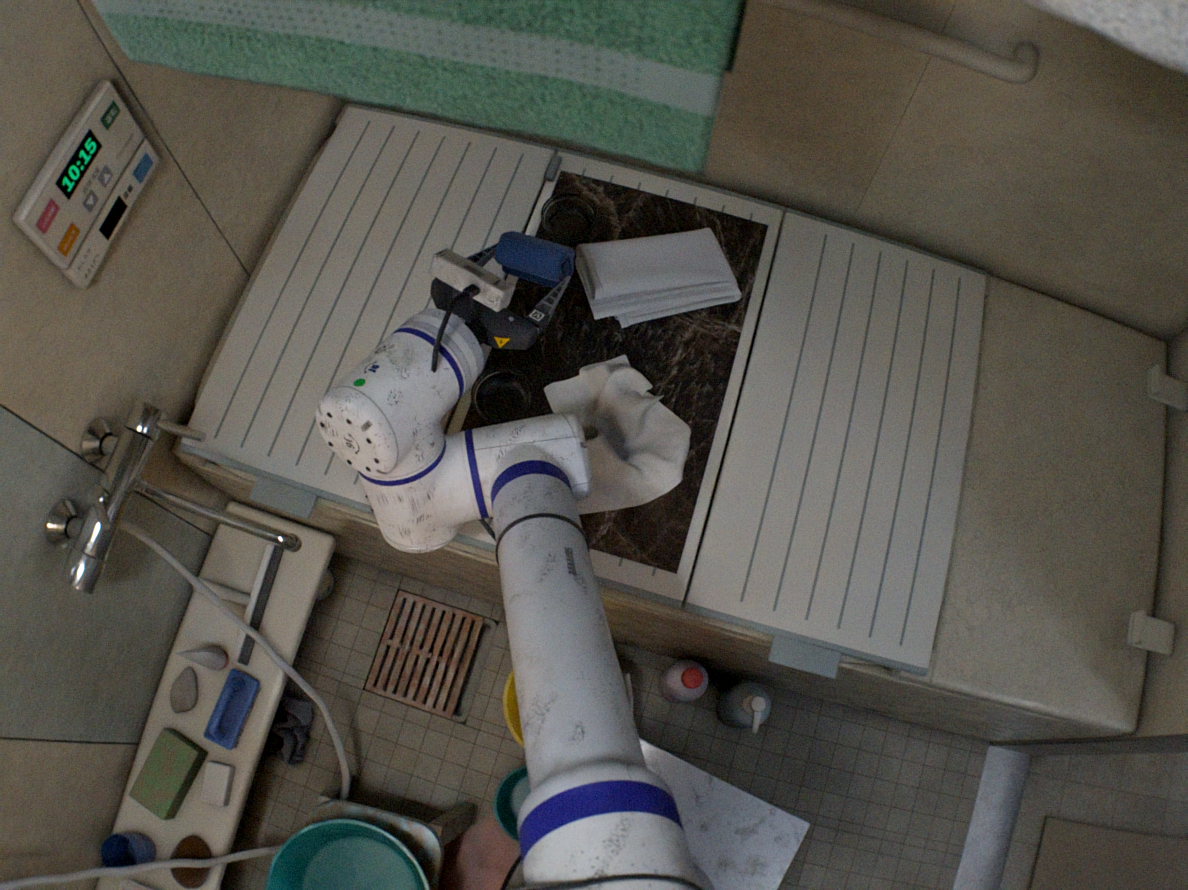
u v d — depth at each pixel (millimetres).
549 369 1269
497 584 1409
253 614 1394
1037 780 1599
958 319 1311
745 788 1603
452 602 1717
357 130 1415
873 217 1339
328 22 362
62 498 996
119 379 1060
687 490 1211
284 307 1301
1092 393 1289
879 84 1068
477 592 1598
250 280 1332
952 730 1587
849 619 1155
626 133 386
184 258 1132
